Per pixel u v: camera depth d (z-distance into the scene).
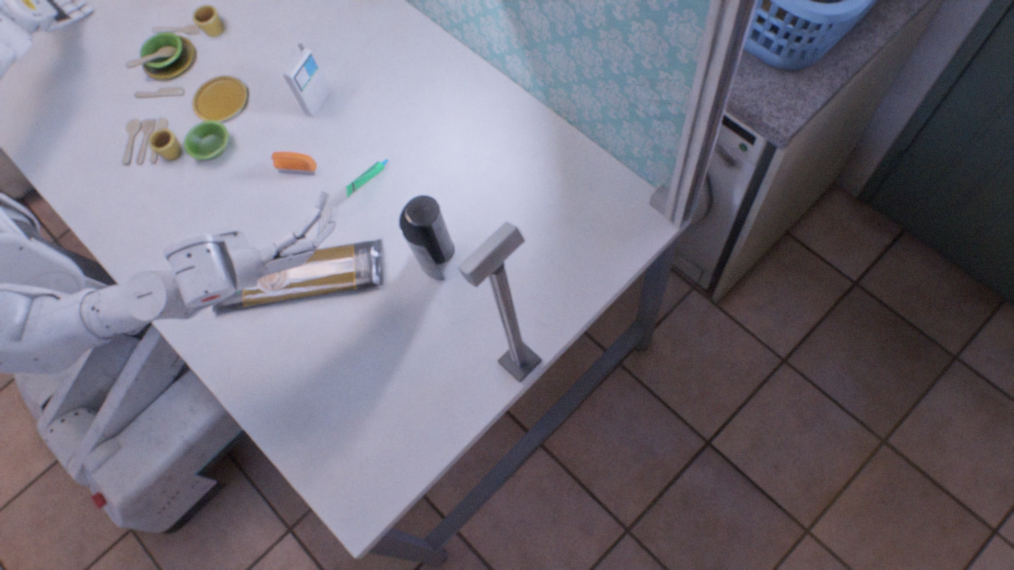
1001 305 2.141
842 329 2.156
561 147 1.535
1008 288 2.102
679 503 2.016
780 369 2.129
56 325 1.156
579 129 1.538
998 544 1.905
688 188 1.299
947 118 1.844
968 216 2.022
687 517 2.001
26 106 1.712
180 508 1.988
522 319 1.399
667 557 1.968
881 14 1.470
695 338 2.187
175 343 1.448
